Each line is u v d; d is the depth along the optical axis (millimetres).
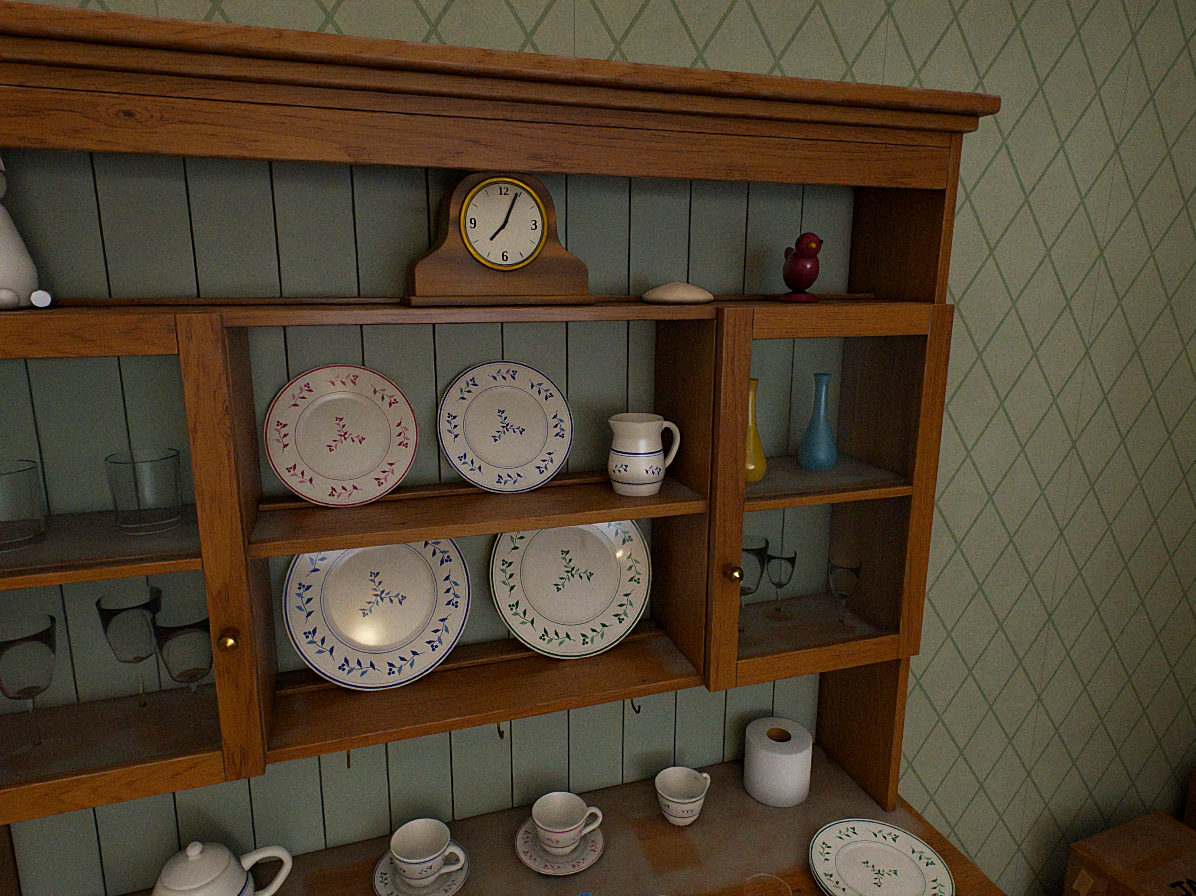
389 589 1111
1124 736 1805
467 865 1147
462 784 1250
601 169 914
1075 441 1566
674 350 1130
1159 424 1631
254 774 911
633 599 1206
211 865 1013
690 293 1018
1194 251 1560
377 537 923
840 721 1389
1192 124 1490
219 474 831
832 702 1409
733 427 1019
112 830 1091
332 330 1046
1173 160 1494
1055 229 1439
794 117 963
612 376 1187
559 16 1087
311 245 1016
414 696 1055
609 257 1147
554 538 1196
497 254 934
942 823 1673
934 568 1518
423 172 1041
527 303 955
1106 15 1376
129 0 930
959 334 1420
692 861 1176
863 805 1301
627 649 1187
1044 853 1801
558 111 886
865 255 1241
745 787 1337
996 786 1703
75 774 854
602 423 1198
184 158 953
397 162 842
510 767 1272
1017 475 1536
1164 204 1509
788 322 1013
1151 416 1618
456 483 1133
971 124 1045
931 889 1101
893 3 1243
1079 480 1592
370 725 988
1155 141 1470
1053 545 1607
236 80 782
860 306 1043
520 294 955
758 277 1231
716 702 1377
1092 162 1434
